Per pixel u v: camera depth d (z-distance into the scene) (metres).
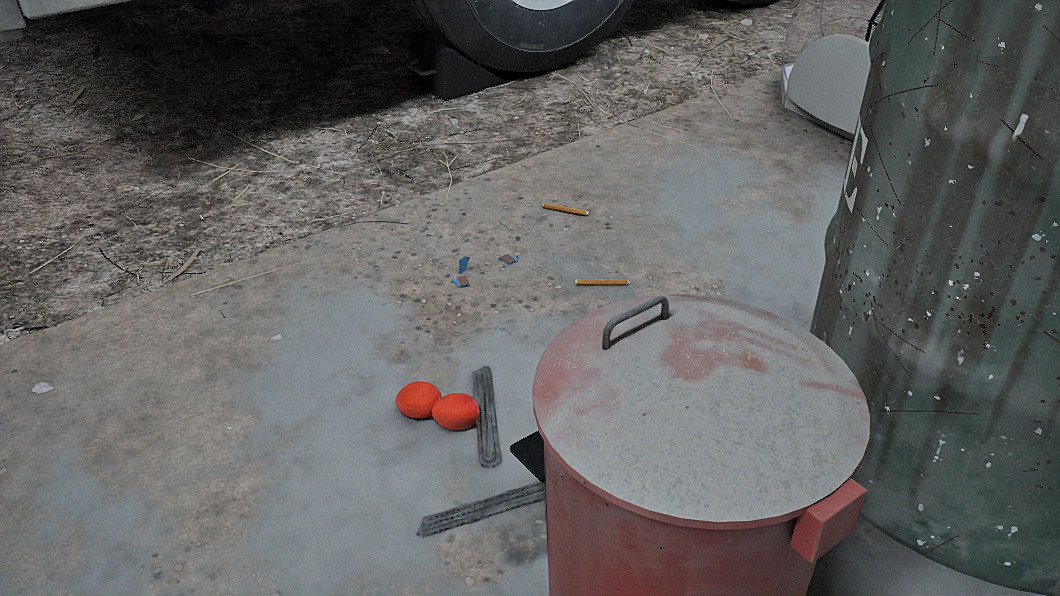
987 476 1.101
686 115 2.277
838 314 1.223
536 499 1.279
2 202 1.941
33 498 1.292
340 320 1.614
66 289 1.692
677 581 0.838
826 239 1.284
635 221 1.878
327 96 2.372
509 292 1.681
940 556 1.197
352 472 1.327
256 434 1.389
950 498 1.146
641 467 0.798
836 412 0.854
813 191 1.975
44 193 1.971
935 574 1.188
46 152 2.120
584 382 0.884
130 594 1.165
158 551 1.218
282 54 2.597
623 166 2.066
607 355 0.913
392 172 2.049
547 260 1.764
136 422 1.411
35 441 1.380
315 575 1.186
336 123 2.247
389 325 1.602
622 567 0.856
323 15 2.850
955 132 0.949
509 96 2.374
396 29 2.756
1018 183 0.920
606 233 1.842
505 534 1.237
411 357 1.533
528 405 1.439
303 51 2.616
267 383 1.482
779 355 0.913
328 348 1.552
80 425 1.407
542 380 0.902
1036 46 0.858
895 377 1.134
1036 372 1.001
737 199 1.949
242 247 1.805
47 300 1.665
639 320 0.961
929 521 1.184
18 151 2.123
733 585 0.839
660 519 0.778
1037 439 1.044
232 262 1.763
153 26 2.766
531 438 1.186
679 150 2.128
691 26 2.774
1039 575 1.154
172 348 1.553
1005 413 1.046
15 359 1.531
